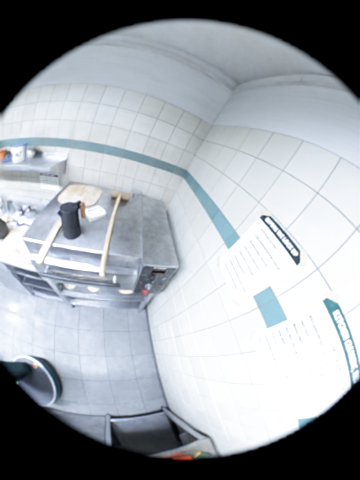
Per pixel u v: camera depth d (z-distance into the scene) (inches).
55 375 13.87
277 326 10.83
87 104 16.22
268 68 7.76
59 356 22.34
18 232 19.02
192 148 35.24
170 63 13.21
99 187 34.51
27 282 23.64
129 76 14.10
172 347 30.68
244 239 17.99
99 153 28.43
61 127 17.36
